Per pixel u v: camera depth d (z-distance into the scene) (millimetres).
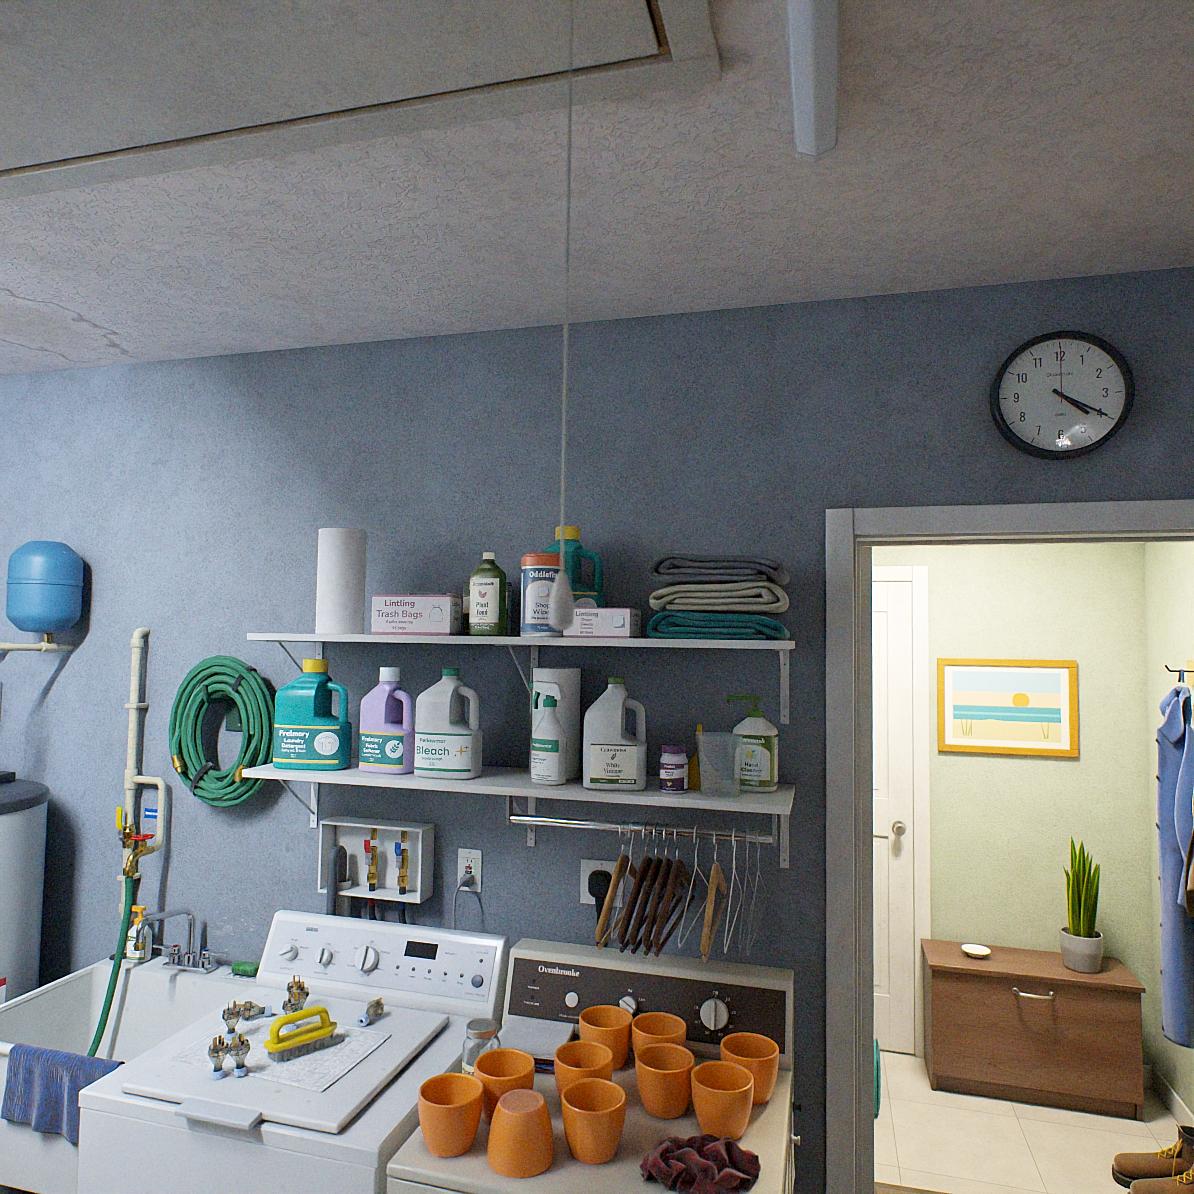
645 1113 1676
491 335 2421
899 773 3668
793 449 2171
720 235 1835
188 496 2675
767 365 2202
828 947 2064
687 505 2238
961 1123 3093
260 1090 1698
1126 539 2014
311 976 2226
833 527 2118
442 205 1725
